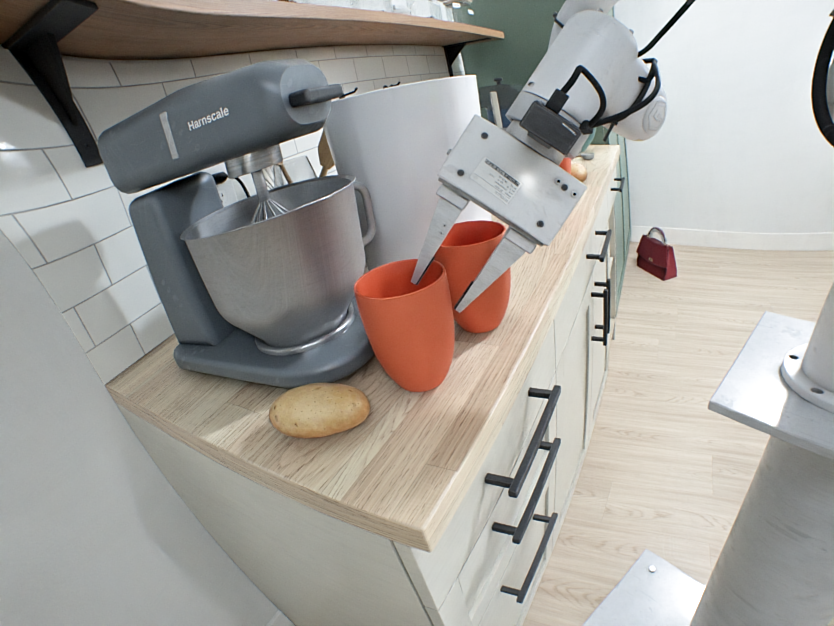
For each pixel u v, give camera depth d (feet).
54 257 1.739
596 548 3.627
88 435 1.950
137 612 2.202
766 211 7.725
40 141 1.660
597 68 1.037
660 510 3.772
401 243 2.101
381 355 1.410
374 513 1.089
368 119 1.787
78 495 1.912
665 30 0.943
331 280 1.533
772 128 7.008
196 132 1.287
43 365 1.756
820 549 1.286
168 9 1.482
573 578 3.415
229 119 1.232
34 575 1.802
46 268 1.715
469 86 1.861
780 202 7.519
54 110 1.682
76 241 1.818
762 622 1.603
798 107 6.729
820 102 0.759
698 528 3.469
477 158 1.221
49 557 1.834
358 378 1.654
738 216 8.071
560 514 3.552
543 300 1.897
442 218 1.354
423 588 1.264
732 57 6.777
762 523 1.408
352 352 1.616
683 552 3.314
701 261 8.177
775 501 1.328
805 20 6.281
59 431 1.827
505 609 2.354
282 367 1.605
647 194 8.957
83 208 1.829
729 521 3.439
